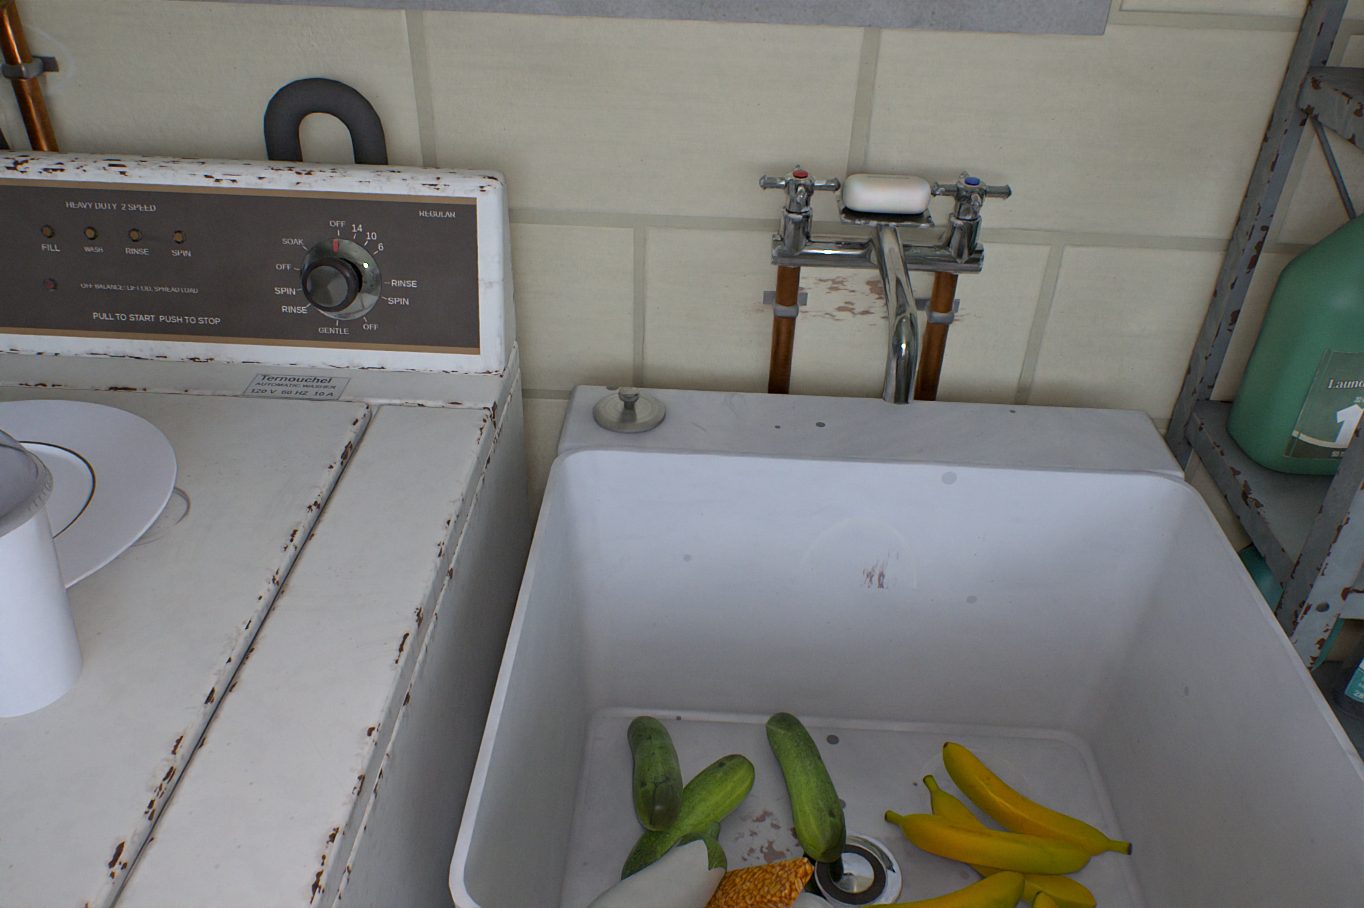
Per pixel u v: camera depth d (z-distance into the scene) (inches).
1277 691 30.59
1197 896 33.82
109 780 22.79
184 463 32.49
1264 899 30.26
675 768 38.25
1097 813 40.46
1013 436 39.34
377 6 36.11
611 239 41.47
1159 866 36.43
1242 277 40.63
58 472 31.25
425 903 29.65
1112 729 41.08
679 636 41.97
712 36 37.19
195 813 22.35
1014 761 42.42
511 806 28.95
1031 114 38.13
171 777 23.20
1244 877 31.34
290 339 37.29
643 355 44.21
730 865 38.19
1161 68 37.10
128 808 22.22
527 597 31.38
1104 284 41.56
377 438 34.18
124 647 26.04
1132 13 36.22
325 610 27.53
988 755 42.63
